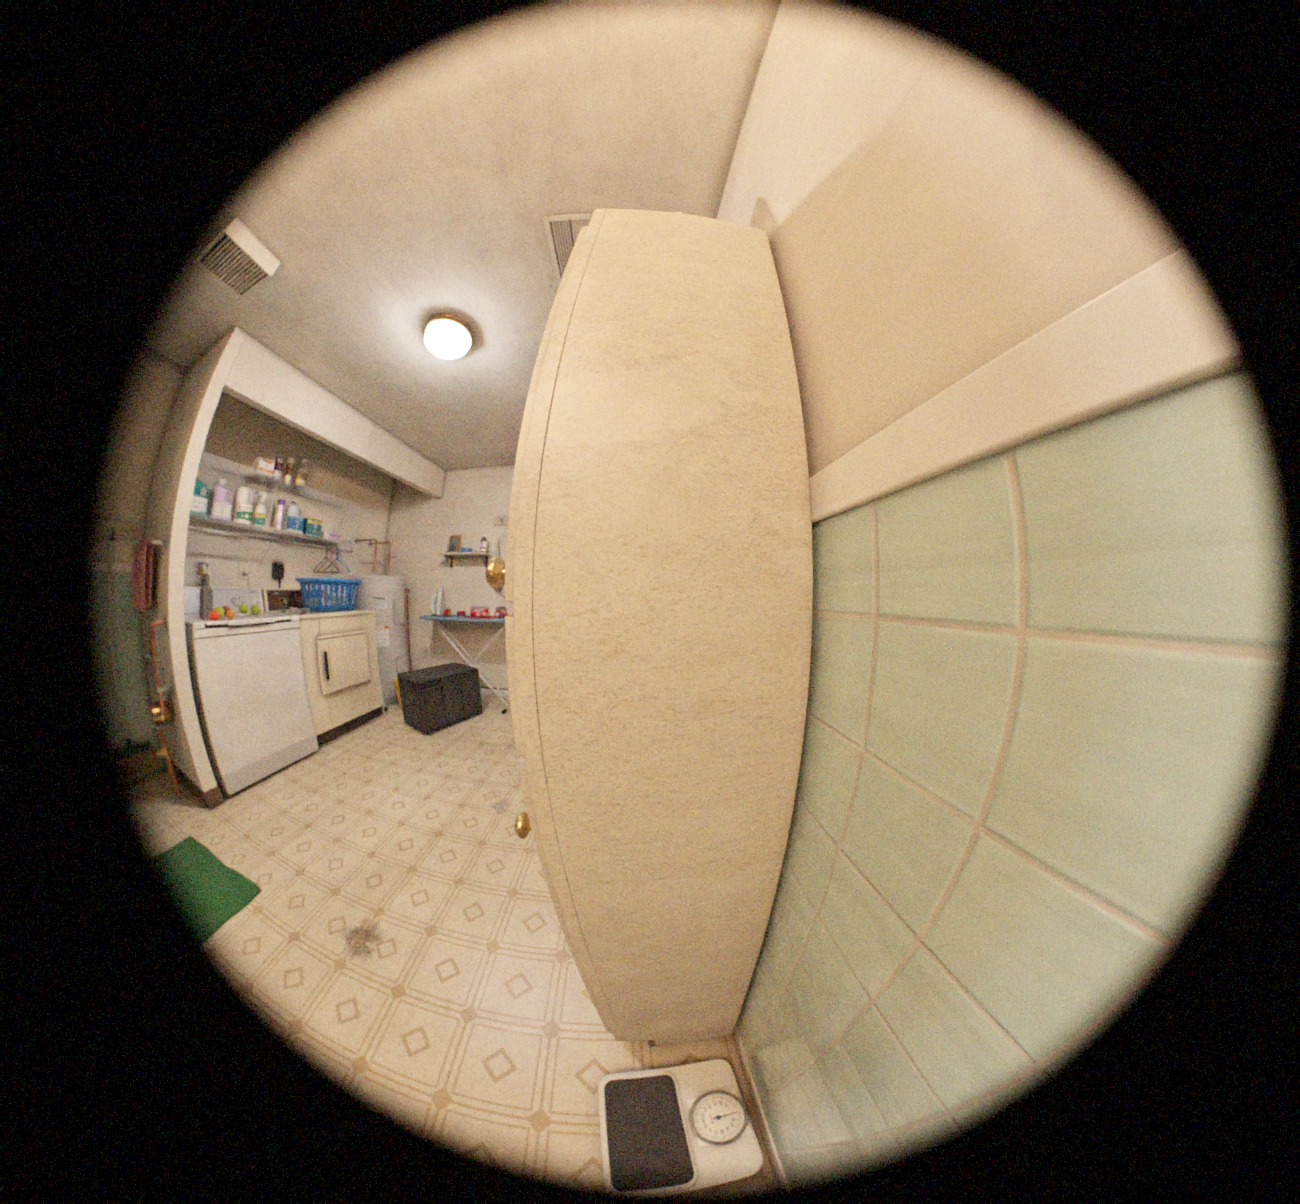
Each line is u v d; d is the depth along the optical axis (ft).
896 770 0.511
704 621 0.840
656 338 0.818
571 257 0.824
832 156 0.360
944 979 0.183
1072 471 0.194
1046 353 0.172
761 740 0.869
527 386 4.926
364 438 4.385
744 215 1.196
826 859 0.674
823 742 0.810
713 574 0.844
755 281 0.883
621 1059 0.645
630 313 0.802
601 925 0.772
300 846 1.240
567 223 1.822
